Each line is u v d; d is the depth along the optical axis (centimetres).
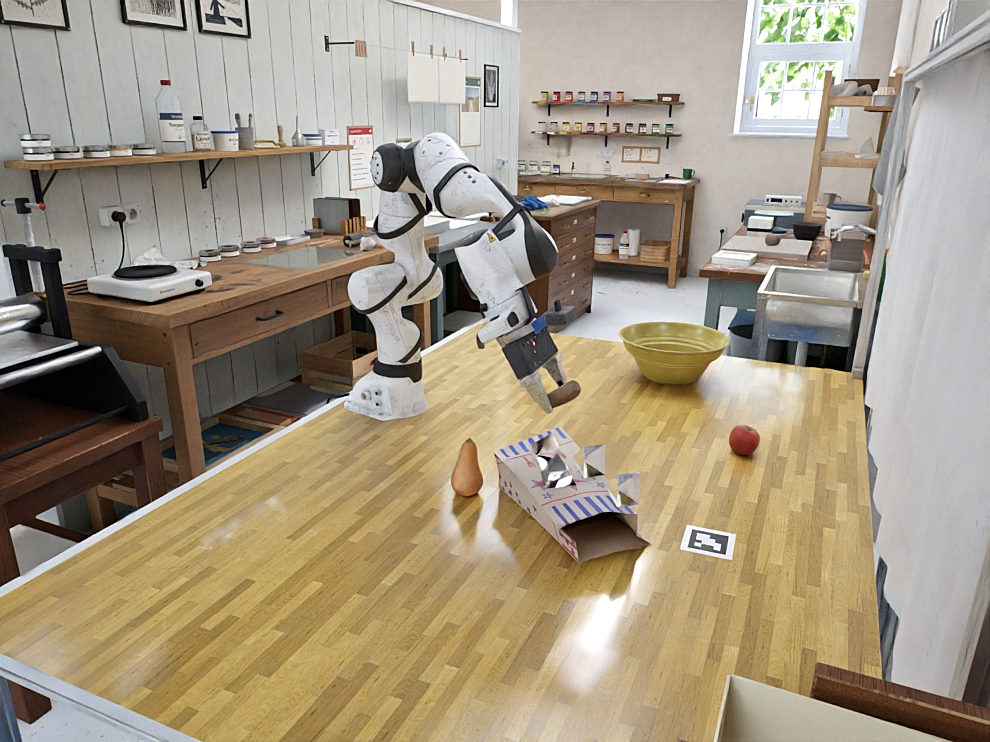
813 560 131.9
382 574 126.5
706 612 117.8
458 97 441.8
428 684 102.4
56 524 257.8
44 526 237.9
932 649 89.6
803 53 640.3
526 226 138.6
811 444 178.2
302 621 114.7
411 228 174.4
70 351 205.9
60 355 208.2
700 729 95.4
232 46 297.0
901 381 140.7
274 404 315.8
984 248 92.9
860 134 608.8
